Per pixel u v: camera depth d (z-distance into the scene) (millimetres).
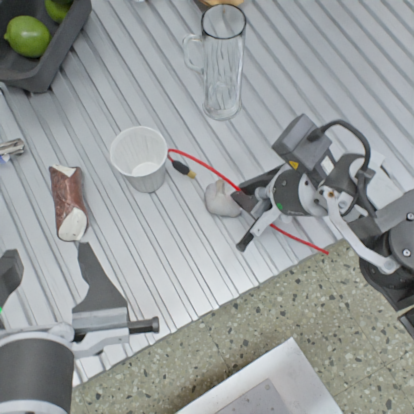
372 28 794
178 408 1266
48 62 722
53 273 647
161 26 807
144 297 632
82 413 1268
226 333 1336
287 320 1346
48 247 662
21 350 296
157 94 755
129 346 620
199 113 754
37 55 763
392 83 751
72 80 769
